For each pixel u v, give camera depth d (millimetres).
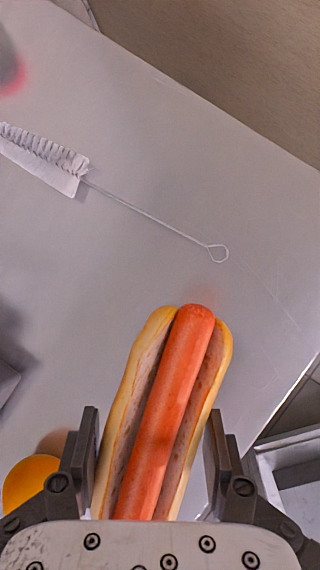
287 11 429
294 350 372
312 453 1061
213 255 380
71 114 394
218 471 177
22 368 406
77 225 396
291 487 972
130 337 392
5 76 401
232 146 375
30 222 402
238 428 380
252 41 517
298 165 368
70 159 372
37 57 397
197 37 599
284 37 469
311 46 453
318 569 148
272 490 1076
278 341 374
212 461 184
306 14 415
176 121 381
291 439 1077
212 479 183
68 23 392
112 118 389
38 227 401
